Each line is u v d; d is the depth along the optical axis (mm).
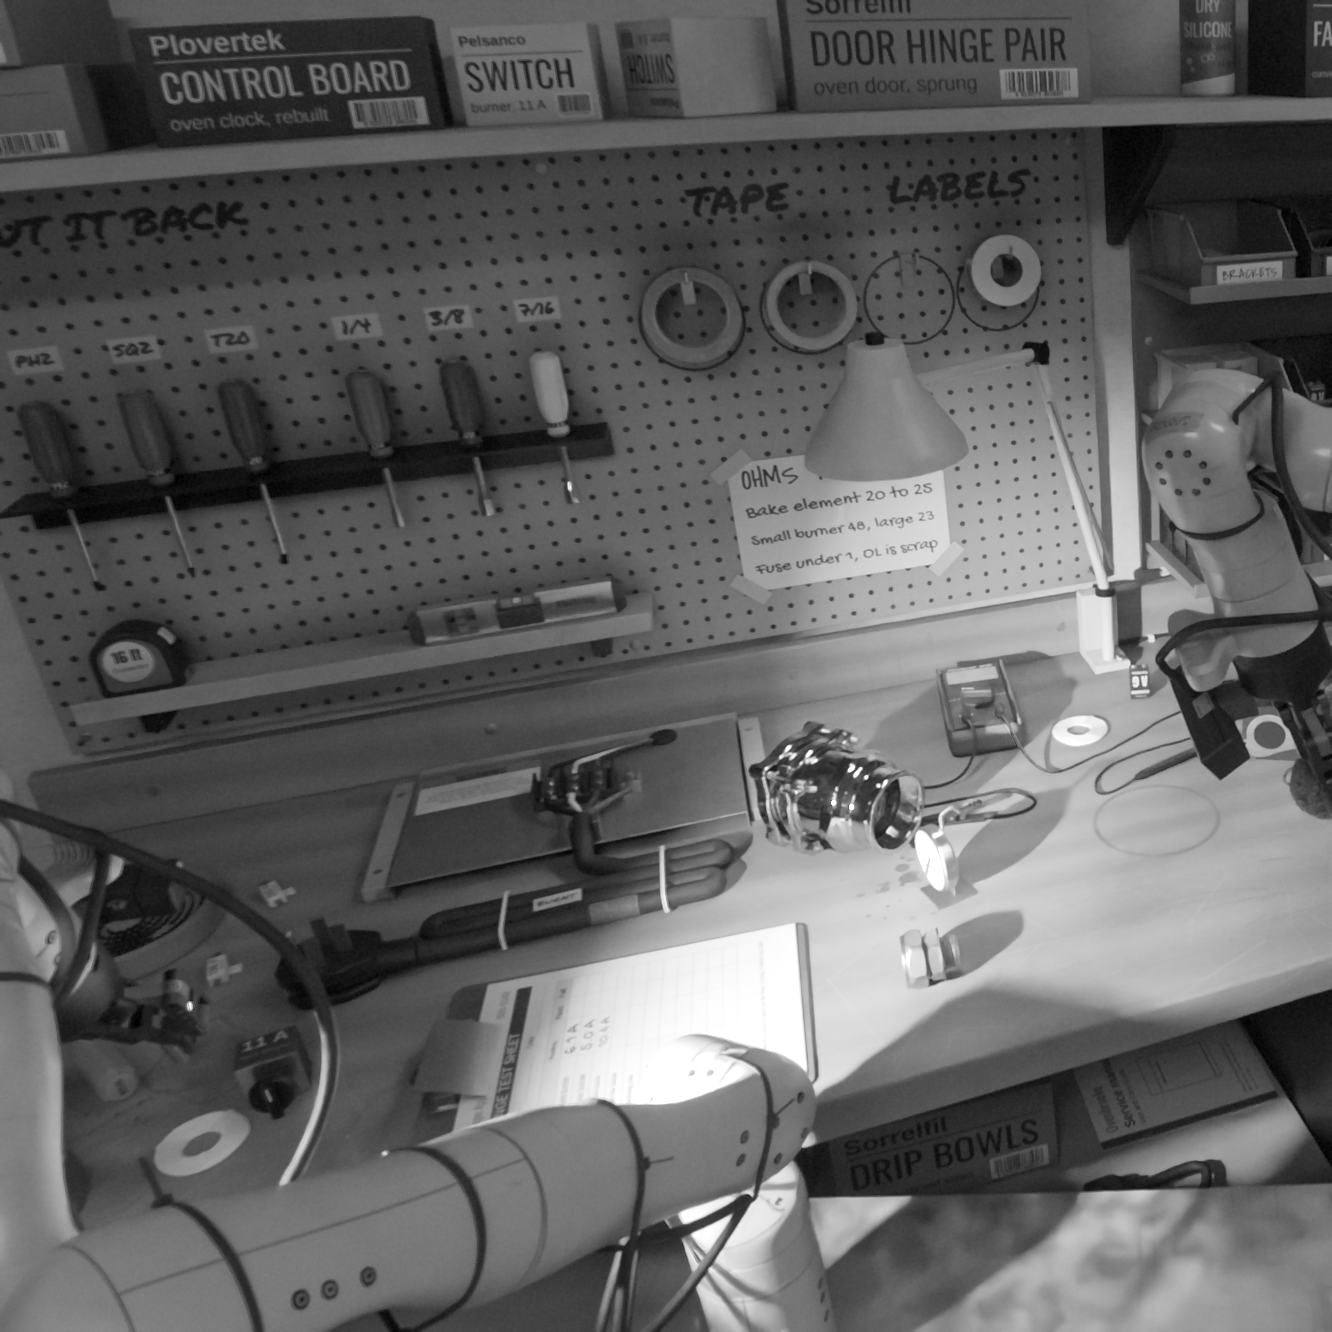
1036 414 1642
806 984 1149
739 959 1177
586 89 1164
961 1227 1116
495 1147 649
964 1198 1145
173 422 1257
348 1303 530
